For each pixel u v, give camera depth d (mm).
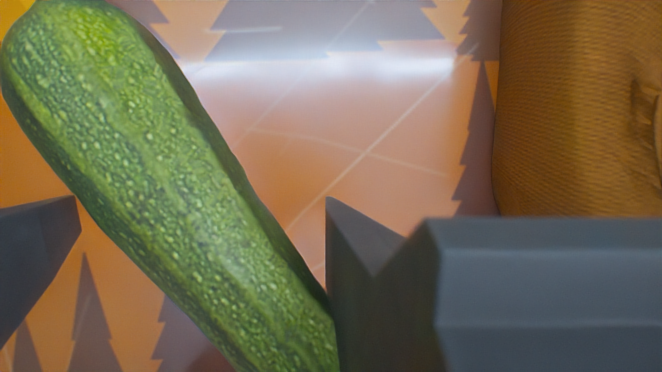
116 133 89
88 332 270
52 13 95
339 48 264
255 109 265
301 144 268
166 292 92
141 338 272
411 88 268
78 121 90
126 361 273
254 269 89
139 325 272
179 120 95
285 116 266
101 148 89
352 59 265
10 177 261
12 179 261
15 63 93
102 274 268
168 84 98
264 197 269
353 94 267
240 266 88
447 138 271
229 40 261
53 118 91
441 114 270
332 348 88
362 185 271
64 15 95
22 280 93
